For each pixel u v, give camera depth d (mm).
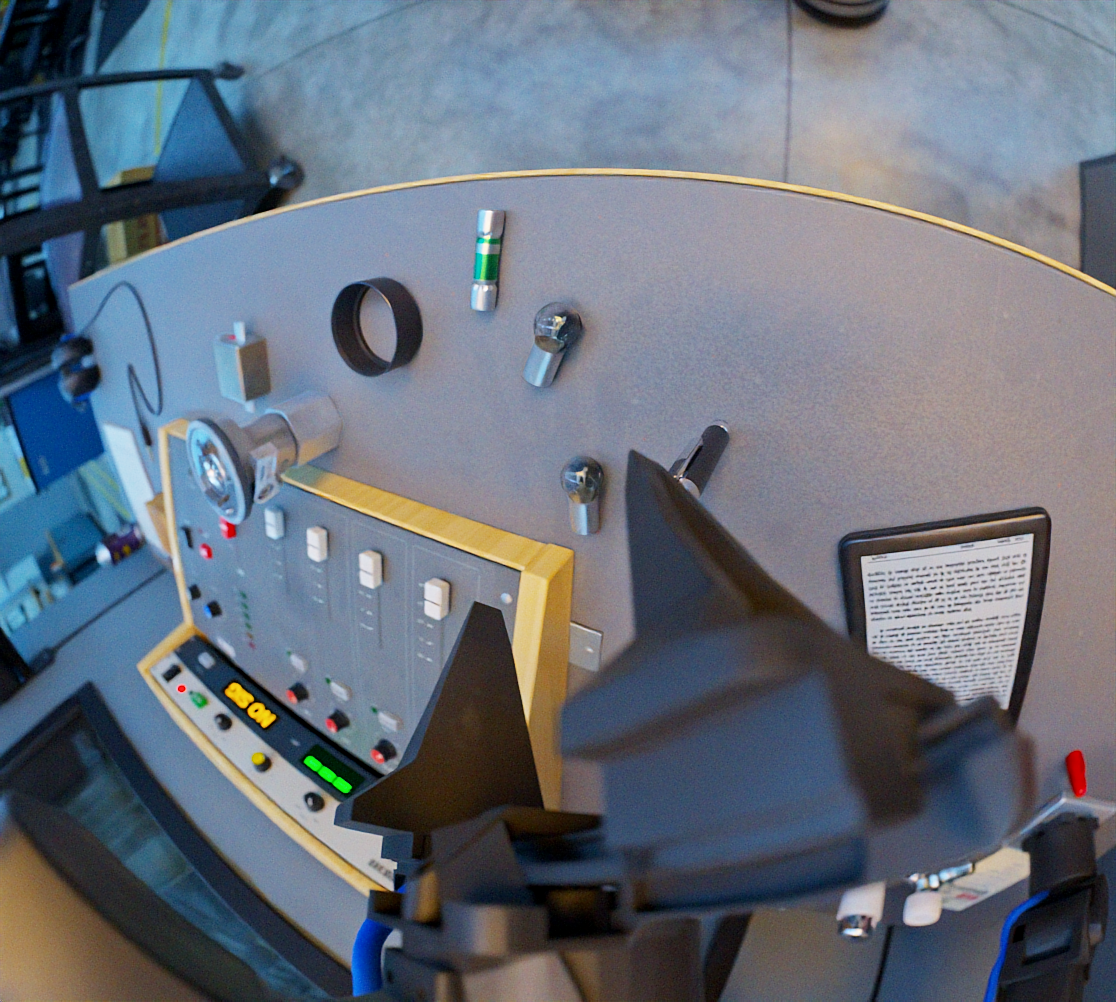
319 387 353
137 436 640
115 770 607
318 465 399
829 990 325
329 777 431
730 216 183
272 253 312
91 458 1747
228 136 949
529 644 302
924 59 459
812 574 244
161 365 485
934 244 148
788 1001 325
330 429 348
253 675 509
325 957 358
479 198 228
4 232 462
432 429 318
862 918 271
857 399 195
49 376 1430
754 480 237
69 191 663
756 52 598
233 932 1198
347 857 361
